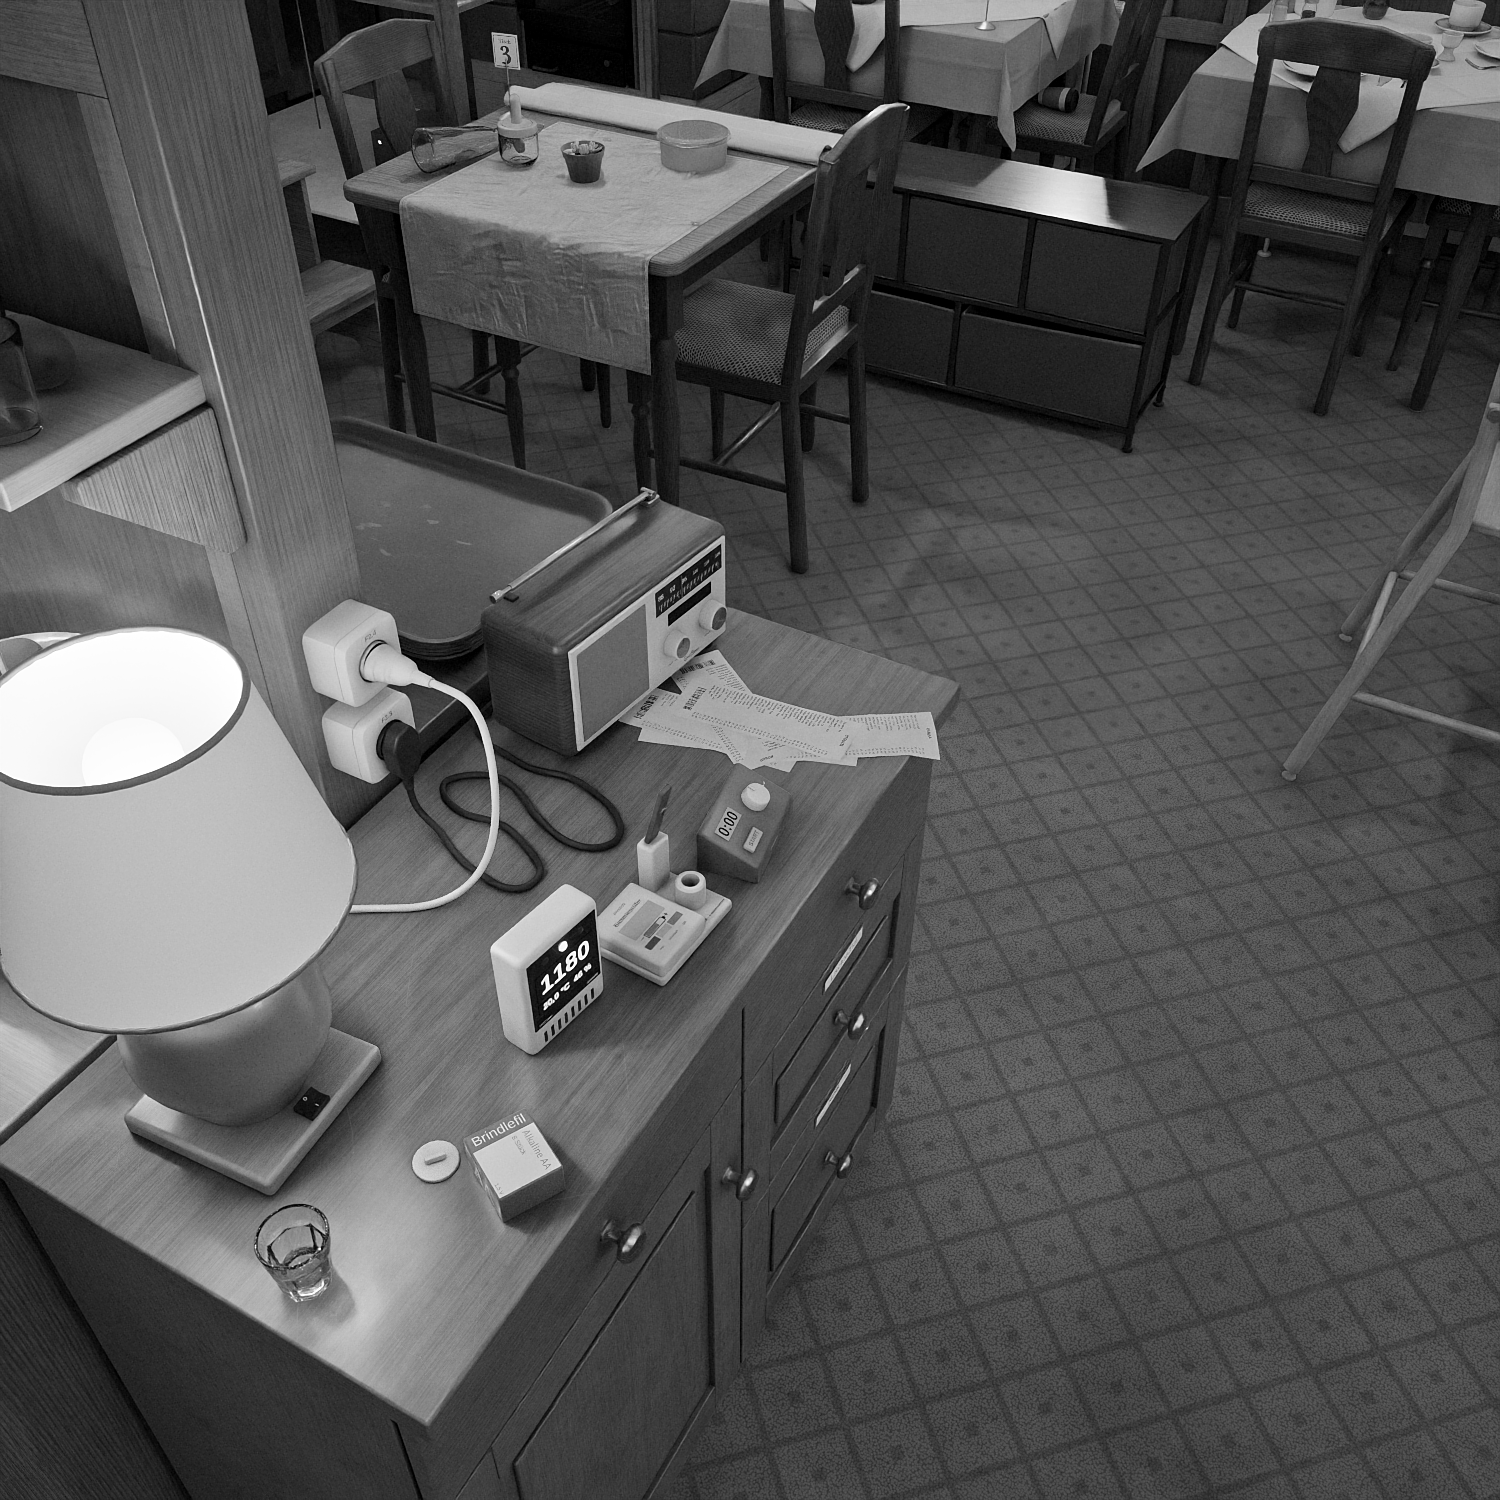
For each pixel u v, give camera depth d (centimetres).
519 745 146.6
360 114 483.2
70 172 104.0
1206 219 379.1
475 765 144.2
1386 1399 184.3
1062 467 359.2
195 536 111.4
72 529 131.7
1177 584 321.2
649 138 315.5
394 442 182.6
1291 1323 191.8
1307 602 316.5
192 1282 102.7
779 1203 168.4
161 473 106.5
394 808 139.5
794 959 140.7
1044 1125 214.7
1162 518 341.8
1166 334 367.7
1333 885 252.2
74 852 84.7
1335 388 392.2
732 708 151.0
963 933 243.1
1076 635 306.6
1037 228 342.5
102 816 83.7
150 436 105.3
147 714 100.8
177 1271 103.3
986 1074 221.5
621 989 122.9
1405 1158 211.0
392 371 347.7
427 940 126.9
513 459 359.7
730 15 403.8
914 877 173.1
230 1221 106.2
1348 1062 223.8
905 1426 181.2
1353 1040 227.0
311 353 114.2
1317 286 442.4
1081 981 235.5
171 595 130.0
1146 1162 210.1
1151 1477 176.8
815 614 311.5
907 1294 194.4
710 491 349.1
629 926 124.3
